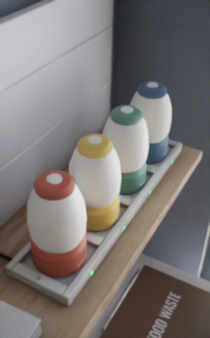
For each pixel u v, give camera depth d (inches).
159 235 49.06
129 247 27.19
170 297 41.89
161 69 37.69
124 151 28.16
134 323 39.57
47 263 23.80
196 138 39.66
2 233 28.08
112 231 27.11
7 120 25.73
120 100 41.70
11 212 29.25
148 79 38.89
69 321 22.89
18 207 29.85
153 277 43.85
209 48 34.53
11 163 27.47
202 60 35.36
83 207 22.92
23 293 24.31
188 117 38.90
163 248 49.88
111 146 25.07
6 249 26.96
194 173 41.90
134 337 38.44
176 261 49.95
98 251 25.76
